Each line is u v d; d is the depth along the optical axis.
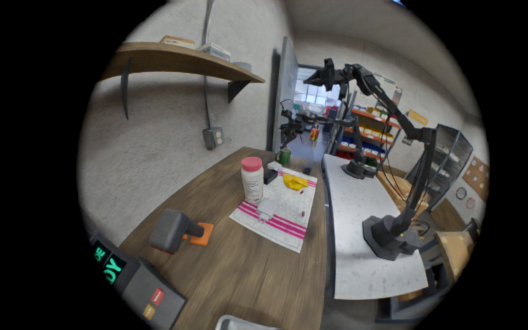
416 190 0.197
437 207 1.191
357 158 0.693
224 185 0.473
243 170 0.329
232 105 0.616
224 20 0.238
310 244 0.297
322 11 0.528
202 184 0.454
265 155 0.788
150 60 0.085
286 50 0.746
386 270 0.203
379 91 0.223
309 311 0.143
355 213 0.415
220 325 0.079
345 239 0.315
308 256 0.265
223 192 0.436
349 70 0.251
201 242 0.241
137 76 0.110
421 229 0.967
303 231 0.331
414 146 1.411
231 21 0.271
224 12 0.199
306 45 1.155
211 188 0.444
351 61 1.118
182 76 0.261
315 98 12.380
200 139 0.471
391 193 1.298
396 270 0.193
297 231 0.330
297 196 0.469
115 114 0.095
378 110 1.265
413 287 0.116
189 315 0.084
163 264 0.158
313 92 12.084
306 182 0.555
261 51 0.638
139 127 0.189
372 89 0.238
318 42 1.079
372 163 1.854
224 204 0.385
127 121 0.142
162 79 0.197
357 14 0.400
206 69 0.260
